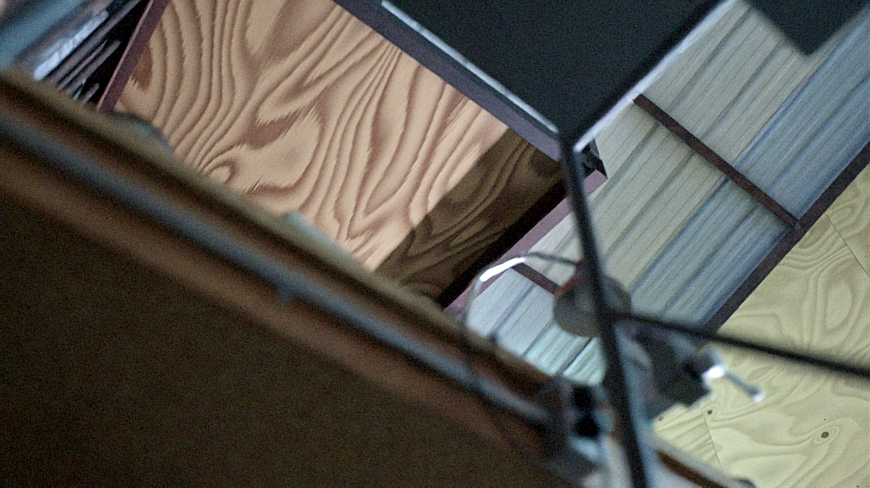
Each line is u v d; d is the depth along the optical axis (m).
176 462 1.032
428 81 1.939
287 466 1.026
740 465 3.940
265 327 0.688
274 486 1.059
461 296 2.287
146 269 0.649
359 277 0.795
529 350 4.684
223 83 1.970
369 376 0.727
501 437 0.793
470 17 0.930
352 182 2.155
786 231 4.608
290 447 0.997
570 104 1.001
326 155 2.100
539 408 0.835
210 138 2.081
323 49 1.895
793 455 3.710
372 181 2.149
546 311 4.554
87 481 1.073
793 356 0.539
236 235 0.737
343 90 1.967
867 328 3.729
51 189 0.628
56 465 1.050
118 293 0.827
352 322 0.746
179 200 0.718
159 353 0.888
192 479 1.057
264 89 1.976
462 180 2.133
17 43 0.471
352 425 0.960
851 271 3.985
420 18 0.934
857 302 3.855
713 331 0.619
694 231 4.483
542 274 4.462
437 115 2.002
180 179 0.723
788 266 4.372
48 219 0.618
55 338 0.879
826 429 3.633
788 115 4.268
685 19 0.919
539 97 0.996
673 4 0.908
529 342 4.620
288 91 1.976
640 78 0.967
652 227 4.432
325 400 0.930
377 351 0.757
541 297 4.507
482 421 0.791
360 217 2.235
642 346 1.035
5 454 1.039
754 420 4.013
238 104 2.008
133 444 1.009
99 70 1.934
